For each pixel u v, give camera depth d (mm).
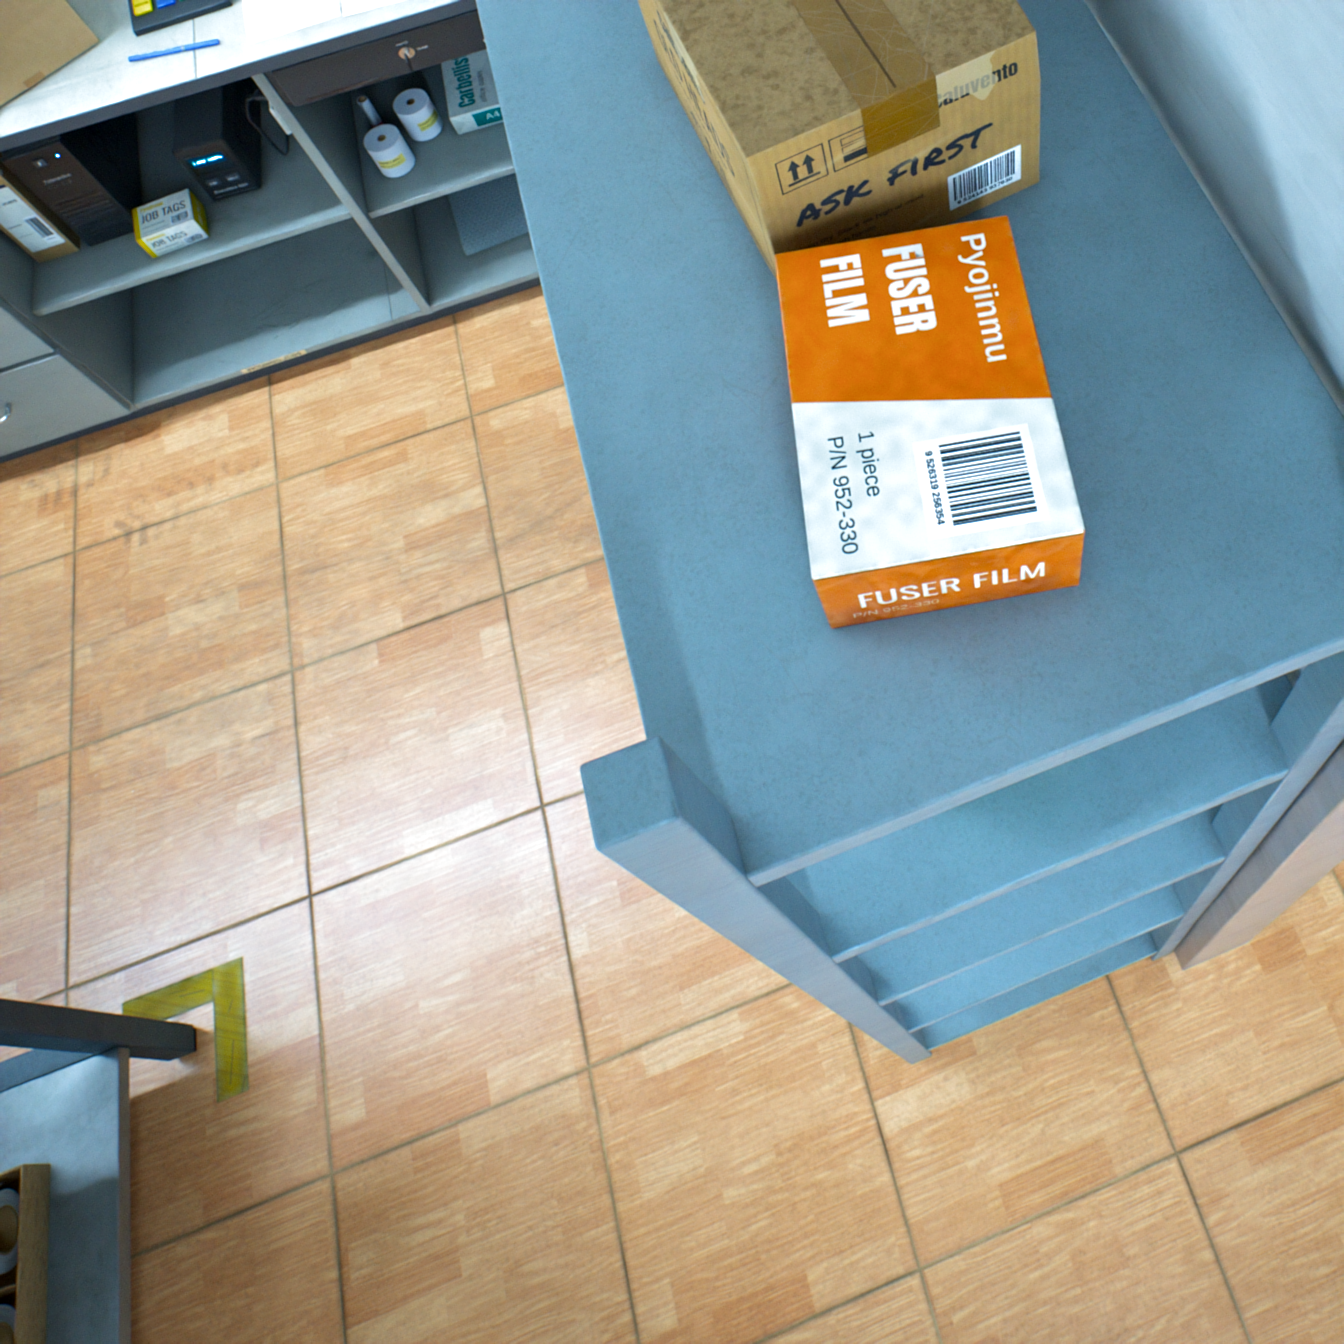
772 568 746
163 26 2133
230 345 2733
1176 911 1637
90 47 2125
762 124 740
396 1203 1953
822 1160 1944
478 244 2820
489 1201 1946
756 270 864
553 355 2777
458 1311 1875
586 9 1015
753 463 784
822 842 662
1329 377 809
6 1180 1803
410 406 2732
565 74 977
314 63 2131
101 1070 1889
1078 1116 1951
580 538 2536
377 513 2598
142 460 2707
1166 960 2058
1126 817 988
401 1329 1868
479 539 2550
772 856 660
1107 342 813
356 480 2643
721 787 681
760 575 744
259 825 2276
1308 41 695
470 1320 1868
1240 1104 1945
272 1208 1961
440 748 2328
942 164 818
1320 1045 1979
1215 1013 2013
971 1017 1931
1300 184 760
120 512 2642
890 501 679
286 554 2563
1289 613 710
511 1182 1957
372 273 2812
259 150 2565
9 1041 1724
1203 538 737
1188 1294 1826
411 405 2733
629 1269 1888
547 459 2638
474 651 2424
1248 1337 1795
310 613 2490
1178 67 882
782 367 820
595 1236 1913
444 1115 2012
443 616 2467
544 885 2187
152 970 2158
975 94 781
